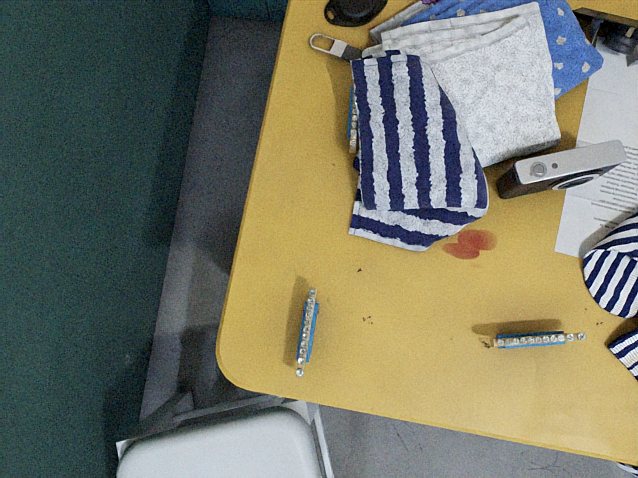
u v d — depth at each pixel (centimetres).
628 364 49.7
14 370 71.2
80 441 92.9
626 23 49.4
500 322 51.2
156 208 115.5
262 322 51.9
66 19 73.5
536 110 51.0
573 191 53.2
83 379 91.2
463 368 50.5
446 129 48.1
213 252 126.7
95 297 92.0
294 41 57.2
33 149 69.6
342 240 53.1
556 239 52.4
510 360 50.5
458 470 116.0
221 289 125.0
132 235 104.5
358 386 50.5
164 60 110.1
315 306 50.0
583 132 54.3
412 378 50.5
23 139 67.3
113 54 88.0
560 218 52.8
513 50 50.8
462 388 50.2
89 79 81.4
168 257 126.8
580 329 50.8
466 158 48.2
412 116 48.6
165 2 107.0
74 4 75.0
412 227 51.9
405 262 52.5
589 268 51.3
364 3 56.0
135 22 94.7
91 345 92.7
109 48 86.4
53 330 79.7
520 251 52.3
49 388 80.6
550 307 51.2
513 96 50.7
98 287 92.7
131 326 109.5
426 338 51.1
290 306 52.1
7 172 64.9
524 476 115.4
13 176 66.2
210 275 125.7
